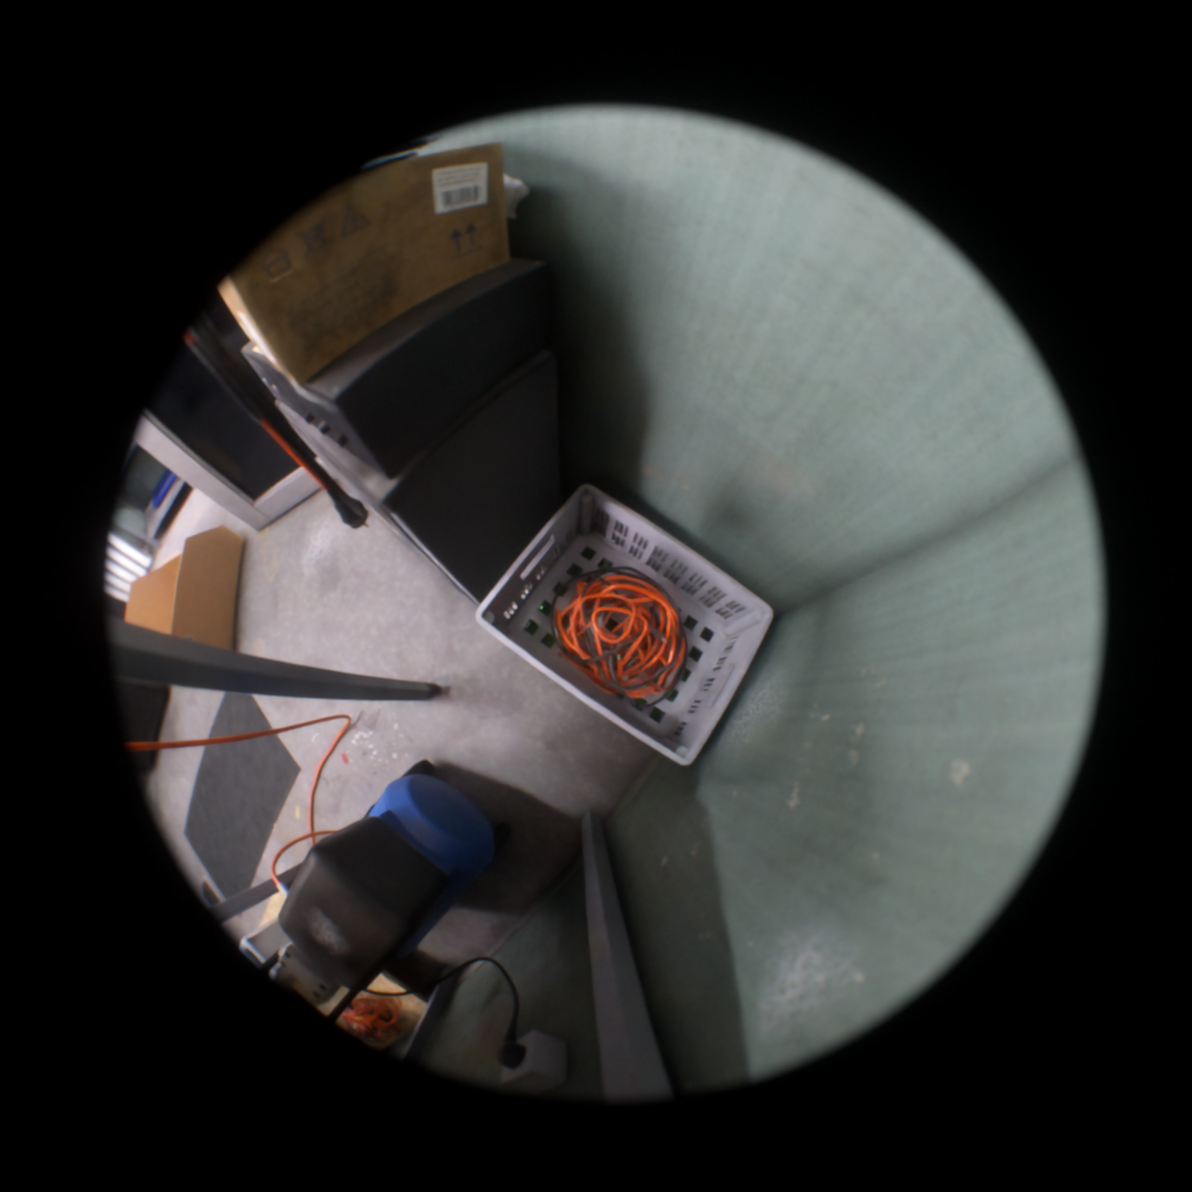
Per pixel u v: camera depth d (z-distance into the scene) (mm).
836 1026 57
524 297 275
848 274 137
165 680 122
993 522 179
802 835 228
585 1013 205
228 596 725
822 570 457
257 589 789
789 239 140
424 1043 241
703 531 585
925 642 226
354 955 193
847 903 135
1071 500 82
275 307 107
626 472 579
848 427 261
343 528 872
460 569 556
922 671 213
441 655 808
